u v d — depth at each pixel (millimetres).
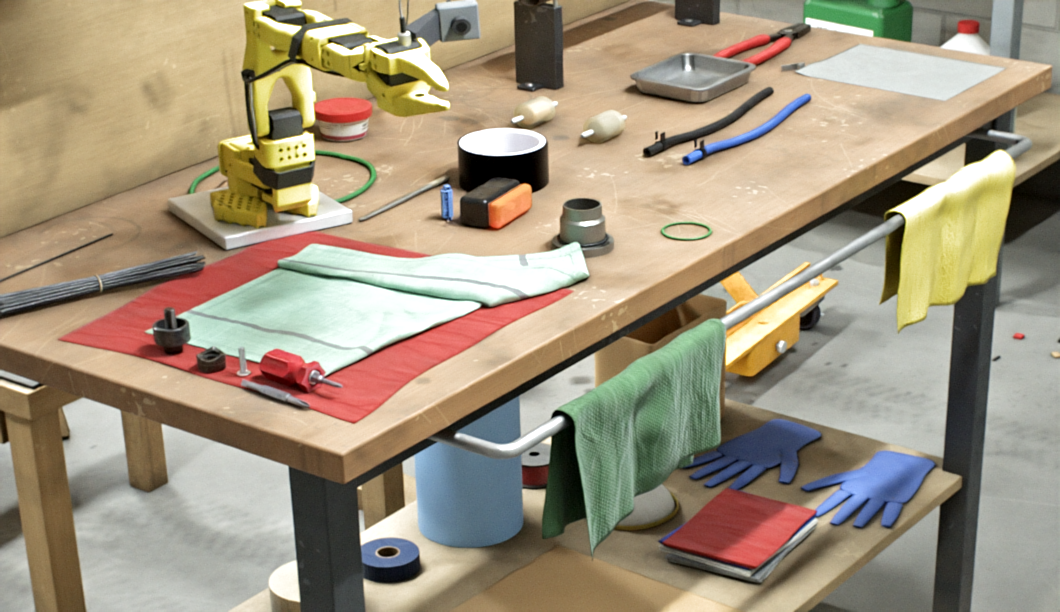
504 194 2220
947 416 2914
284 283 2083
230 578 3244
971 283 2531
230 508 3446
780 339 3855
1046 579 3195
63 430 3671
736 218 2224
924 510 2865
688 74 2676
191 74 2367
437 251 2156
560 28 2609
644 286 2063
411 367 1902
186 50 2352
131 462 3495
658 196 2288
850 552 2754
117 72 2280
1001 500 3420
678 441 2067
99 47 2251
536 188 2307
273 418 1815
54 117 2227
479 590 2685
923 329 4036
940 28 4658
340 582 1864
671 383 2022
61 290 2039
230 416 1821
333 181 2351
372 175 2350
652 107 2567
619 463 1989
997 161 2498
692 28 2874
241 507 3449
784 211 2241
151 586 3227
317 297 2043
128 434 3471
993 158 2500
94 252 2172
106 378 1898
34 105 2201
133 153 2329
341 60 1929
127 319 2012
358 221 2238
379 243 2179
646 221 2221
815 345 3979
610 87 2643
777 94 2604
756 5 4908
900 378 3842
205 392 1865
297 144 2140
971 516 2974
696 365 2058
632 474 2026
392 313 2007
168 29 2322
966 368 2866
